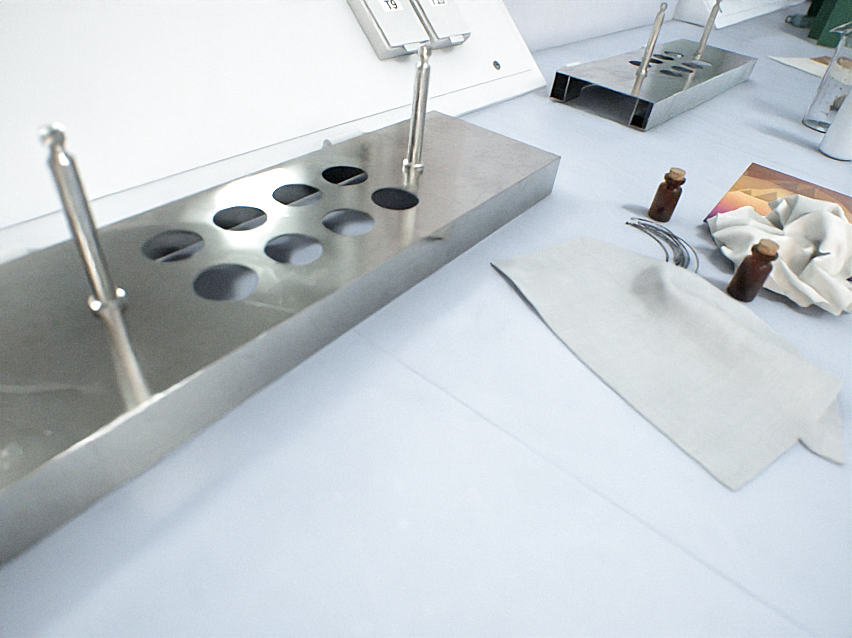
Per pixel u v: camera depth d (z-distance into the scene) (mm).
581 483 282
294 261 410
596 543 256
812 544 267
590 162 626
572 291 415
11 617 204
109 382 248
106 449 233
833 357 388
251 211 442
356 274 334
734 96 947
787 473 301
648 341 378
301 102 544
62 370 250
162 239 386
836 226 440
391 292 374
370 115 598
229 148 482
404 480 273
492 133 548
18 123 382
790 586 248
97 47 431
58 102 402
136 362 259
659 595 239
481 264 434
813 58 1356
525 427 308
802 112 920
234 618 214
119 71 437
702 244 501
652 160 654
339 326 341
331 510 256
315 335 324
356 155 471
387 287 367
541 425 310
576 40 1157
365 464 278
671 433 314
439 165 473
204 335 278
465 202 424
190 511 247
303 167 442
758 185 630
